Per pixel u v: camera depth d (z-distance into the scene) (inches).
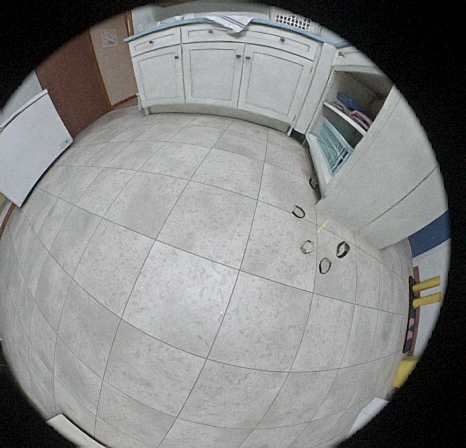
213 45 12.37
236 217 20.17
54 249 17.66
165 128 32.48
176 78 24.04
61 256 17.21
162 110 39.08
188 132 30.74
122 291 15.83
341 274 16.55
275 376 11.39
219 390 10.97
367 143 6.97
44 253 17.19
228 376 11.86
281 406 8.82
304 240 18.89
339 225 20.25
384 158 6.33
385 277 15.31
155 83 25.76
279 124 32.33
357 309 13.81
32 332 9.89
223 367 12.42
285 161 26.60
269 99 24.09
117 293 15.67
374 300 13.80
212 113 36.98
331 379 9.34
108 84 40.70
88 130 42.64
